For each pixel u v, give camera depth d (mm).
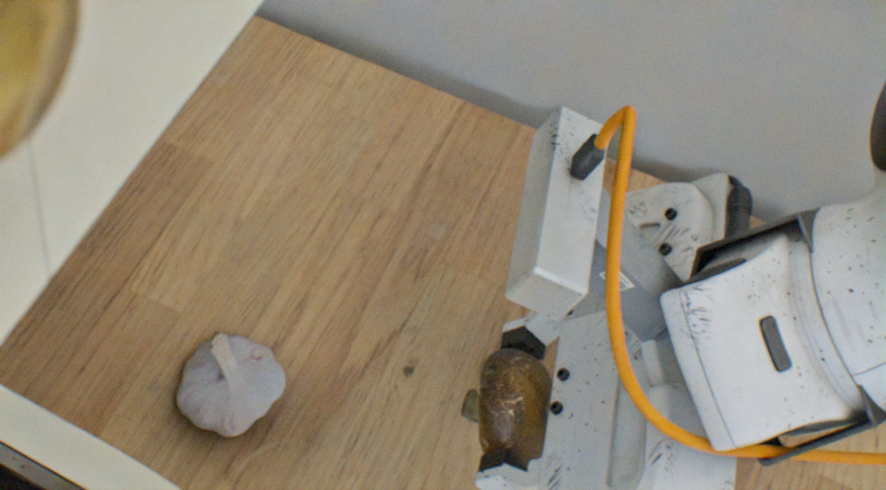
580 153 587
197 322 883
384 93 1012
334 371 865
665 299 558
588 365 662
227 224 932
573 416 648
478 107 1008
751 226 950
